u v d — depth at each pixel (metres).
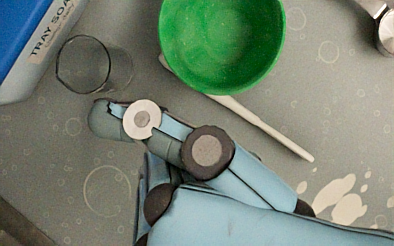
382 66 0.413
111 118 0.189
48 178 0.439
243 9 0.410
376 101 0.414
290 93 0.420
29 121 0.439
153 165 0.198
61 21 0.397
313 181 0.421
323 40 0.416
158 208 0.164
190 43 0.405
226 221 0.156
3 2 0.344
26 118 0.439
